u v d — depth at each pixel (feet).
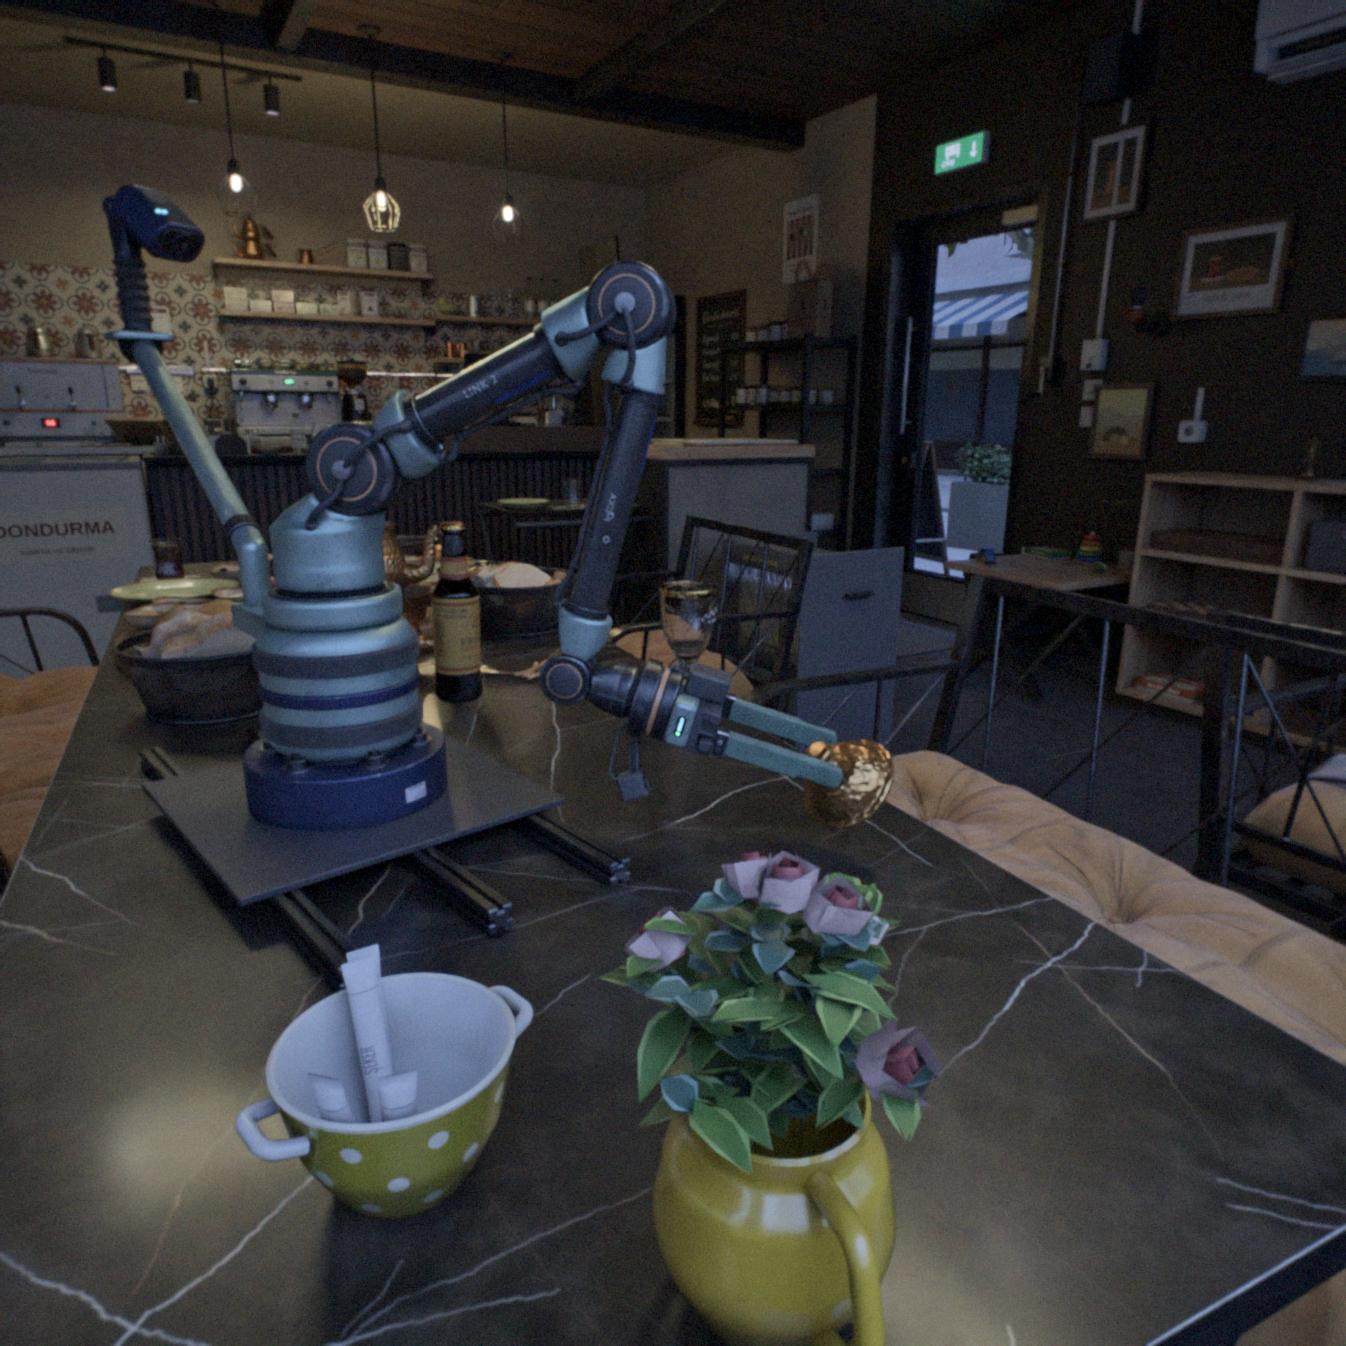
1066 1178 1.538
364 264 19.699
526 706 3.969
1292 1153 1.594
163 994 2.003
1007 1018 1.944
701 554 10.275
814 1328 1.149
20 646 12.165
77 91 16.031
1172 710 11.484
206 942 2.199
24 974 2.070
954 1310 1.310
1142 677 11.877
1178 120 11.535
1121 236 12.367
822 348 17.663
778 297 18.804
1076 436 13.334
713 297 20.680
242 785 2.887
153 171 17.890
